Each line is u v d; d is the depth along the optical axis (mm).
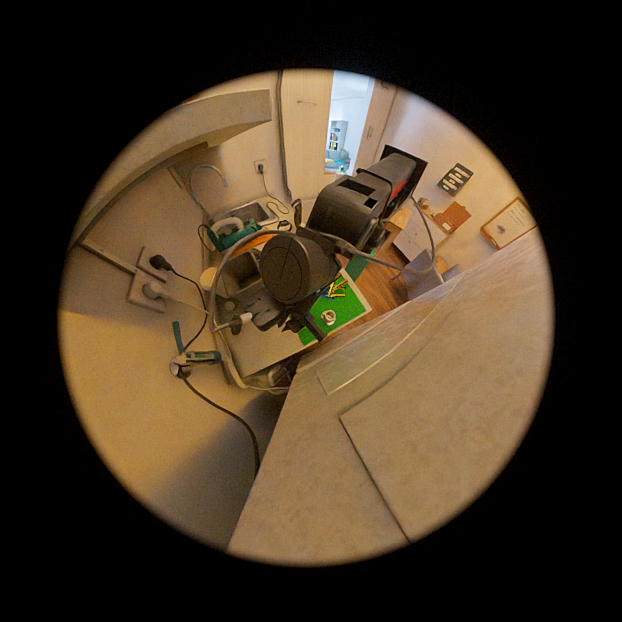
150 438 65
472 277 111
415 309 207
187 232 353
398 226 861
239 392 328
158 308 165
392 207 188
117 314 84
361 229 93
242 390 349
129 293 108
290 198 762
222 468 123
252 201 669
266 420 366
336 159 2706
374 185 81
